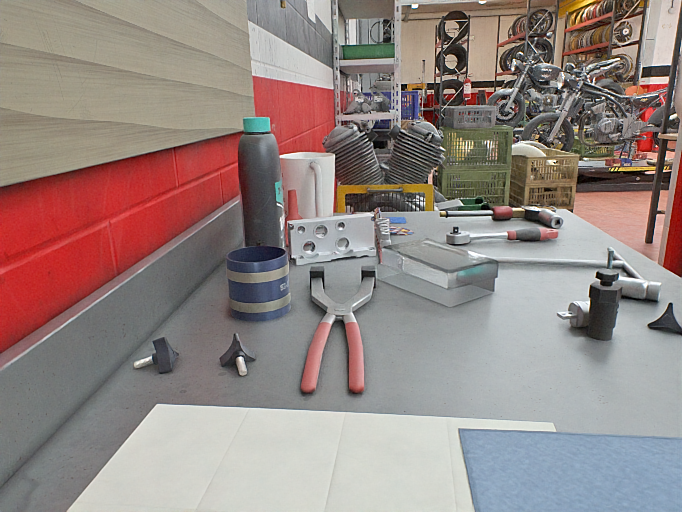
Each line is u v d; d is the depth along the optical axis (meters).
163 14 0.670
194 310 0.687
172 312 0.678
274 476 0.379
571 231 1.020
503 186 4.129
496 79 13.865
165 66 0.674
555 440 0.408
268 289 0.638
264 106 1.308
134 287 0.576
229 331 0.621
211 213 0.882
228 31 0.952
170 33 0.691
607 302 0.557
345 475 0.378
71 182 0.497
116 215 0.579
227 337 0.605
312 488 0.366
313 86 2.249
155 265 0.628
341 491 0.363
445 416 0.444
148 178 0.658
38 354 0.418
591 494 0.354
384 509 0.346
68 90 0.467
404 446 0.407
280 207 0.809
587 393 0.473
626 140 6.109
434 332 0.602
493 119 3.842
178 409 0.466
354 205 1.675
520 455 0.392
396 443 0.411
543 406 0.455
